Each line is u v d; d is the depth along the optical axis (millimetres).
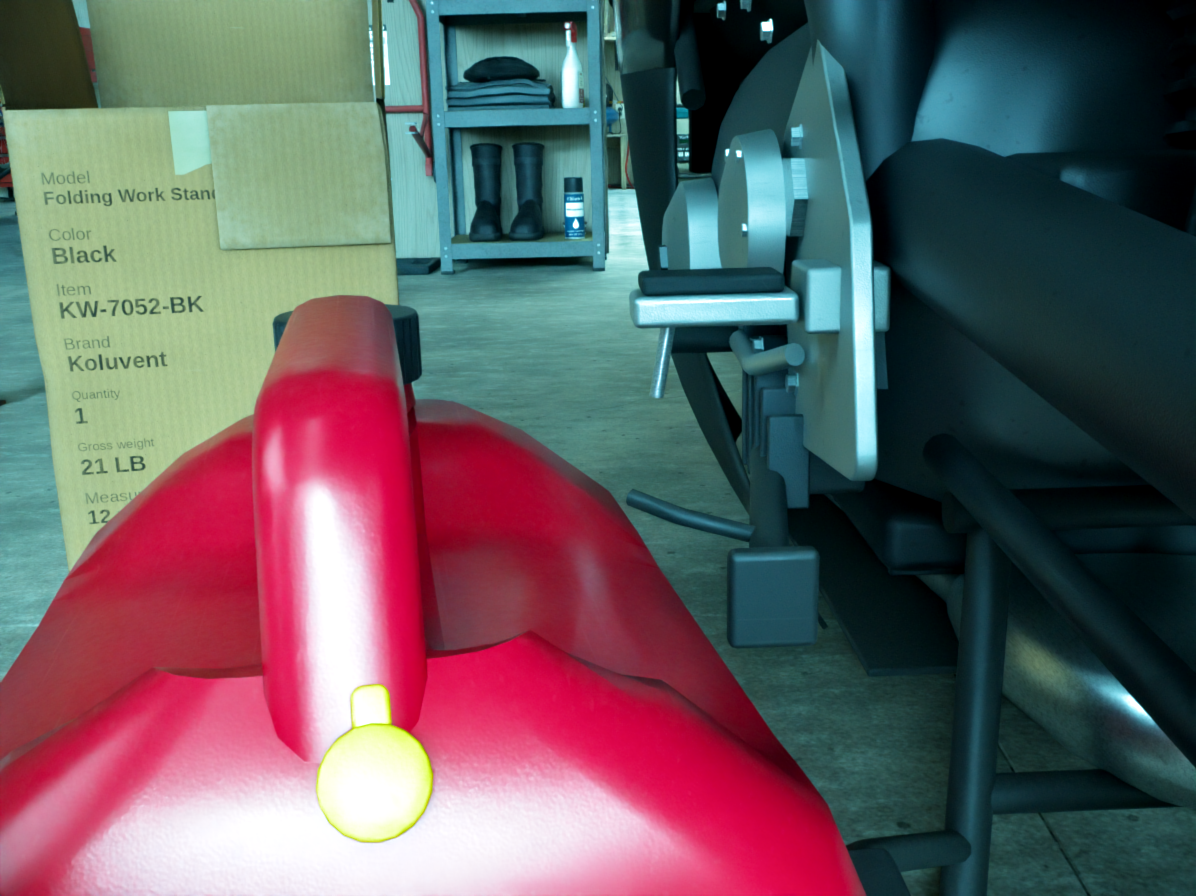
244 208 994
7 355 2637
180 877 263
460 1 3744
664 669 392
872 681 991
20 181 961
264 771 270
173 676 284
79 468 1023
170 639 401
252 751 272
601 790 281
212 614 414
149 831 263
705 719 314
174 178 981
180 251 996
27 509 1517
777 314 627
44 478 1657
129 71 1277
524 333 2756
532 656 297
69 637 434
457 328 2851
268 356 1031
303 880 267
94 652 409
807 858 295
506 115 3828
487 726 282
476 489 501
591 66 3782
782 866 290
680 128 9821
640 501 668
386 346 356
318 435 287
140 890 261
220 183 985
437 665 289
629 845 280
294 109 983
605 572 477
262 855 266
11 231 6458
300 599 278
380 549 283
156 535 482
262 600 282
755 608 577
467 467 504
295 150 990
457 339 2698
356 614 279
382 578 282
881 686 982
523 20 4106
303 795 269
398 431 295
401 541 286
